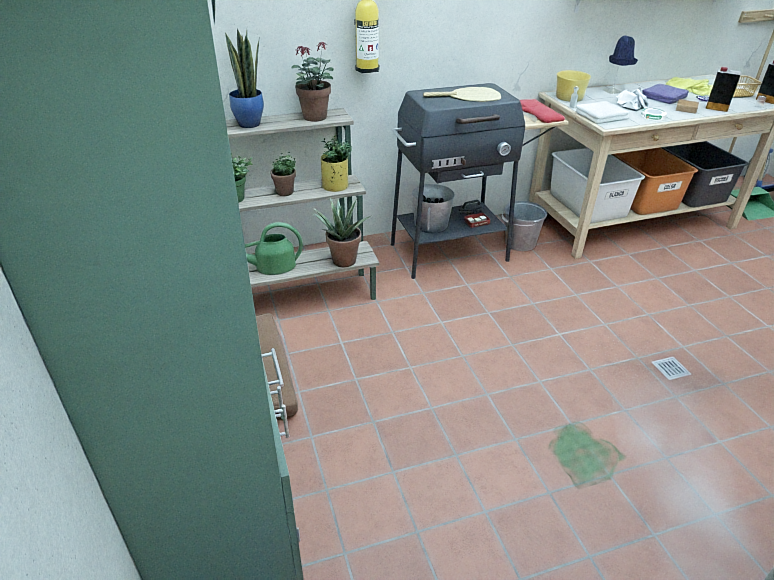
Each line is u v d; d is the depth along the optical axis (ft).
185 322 3.085
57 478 2.857
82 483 3.241
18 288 2.702
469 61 10.191
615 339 9.120
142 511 3.797
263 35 8.940
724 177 11.141
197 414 3.472
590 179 10.083
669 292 10.121
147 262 2.826
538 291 10.115
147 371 3.187
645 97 10.217
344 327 9.303
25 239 2.586
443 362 8.676
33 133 2.358
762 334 9.243
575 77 10.686
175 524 3.969
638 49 11.090
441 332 9.223
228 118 9.478
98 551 3.305
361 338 9.093
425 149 9.030
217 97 2.497
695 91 10.894
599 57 10.931
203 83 2.449
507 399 8.093
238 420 3.603
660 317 9.567
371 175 10.856
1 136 2.329
